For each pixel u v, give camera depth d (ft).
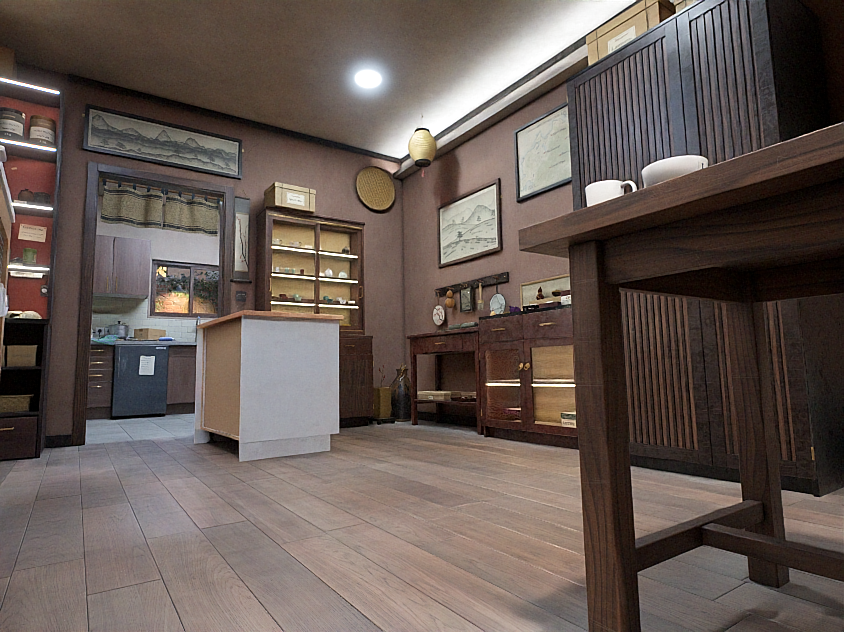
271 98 13.770
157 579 3.984
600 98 8.731
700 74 7.319
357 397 14.495
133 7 10.263
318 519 5.513
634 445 7.897
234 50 11.694
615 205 2.511
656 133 7.862
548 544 4.582
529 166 12.732
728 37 7.018
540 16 10.772
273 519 5.544
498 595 3.575
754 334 3.784
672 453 7.393
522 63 12.422
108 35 11.090
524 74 12.890
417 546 4.605
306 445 10.025
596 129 8.770
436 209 16.058
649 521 5.196
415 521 5.369
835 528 4.863
